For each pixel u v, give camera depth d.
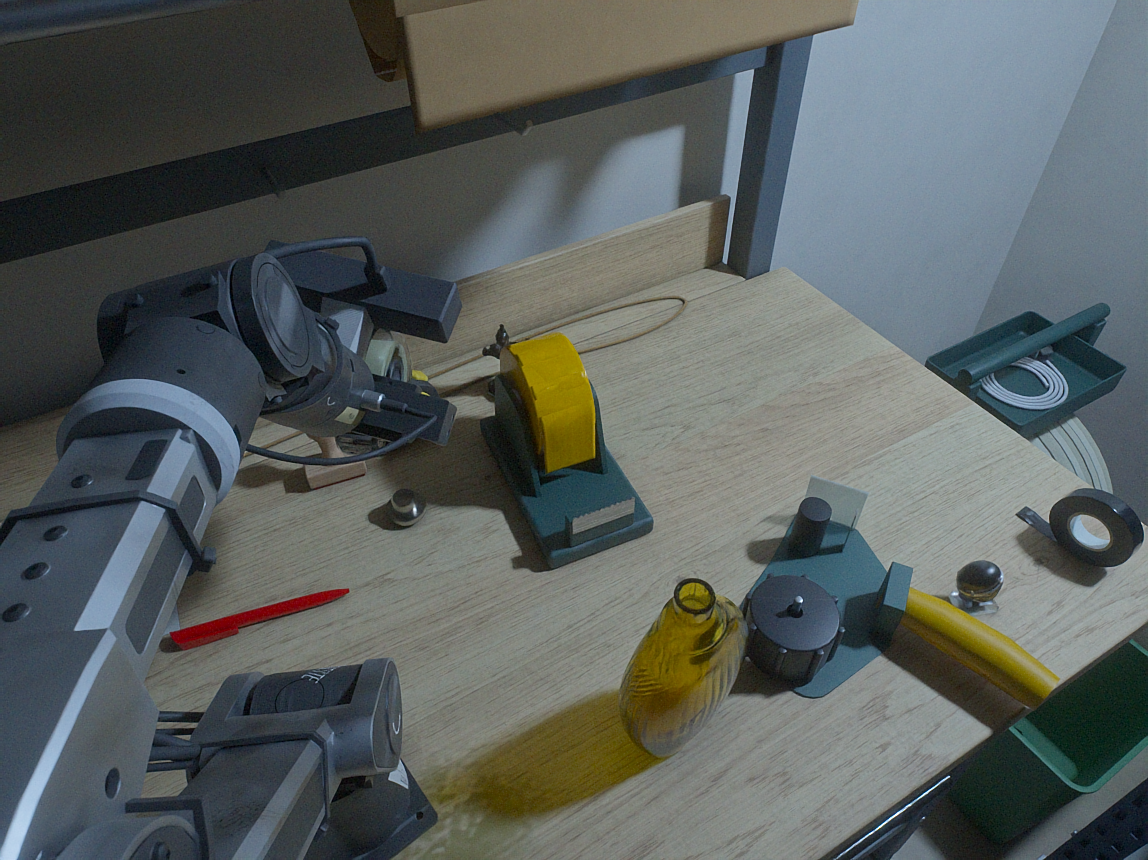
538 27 0.470
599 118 0.811
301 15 0.615
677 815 0.521
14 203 0.539
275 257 0.393
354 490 0.730
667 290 0.949
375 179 0.729
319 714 0.397
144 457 0.252
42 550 0.219
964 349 1.215
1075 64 1.172
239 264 0.333
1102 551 0.637
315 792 0.351
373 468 0.749
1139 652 1.143
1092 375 1.198
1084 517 0.691
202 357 0.289
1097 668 1.213
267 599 0.647
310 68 0.642
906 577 0.598
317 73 0.647
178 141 0.626
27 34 0.382
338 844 0.480
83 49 0.559
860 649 0.602
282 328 0.342
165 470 0.249
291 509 0.715
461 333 0.848
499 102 0.487
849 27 0.905
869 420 0.783
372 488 0.731
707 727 0.563
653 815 0.521
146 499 0.235
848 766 0.541
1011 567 0.655
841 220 1.119
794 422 0.783
